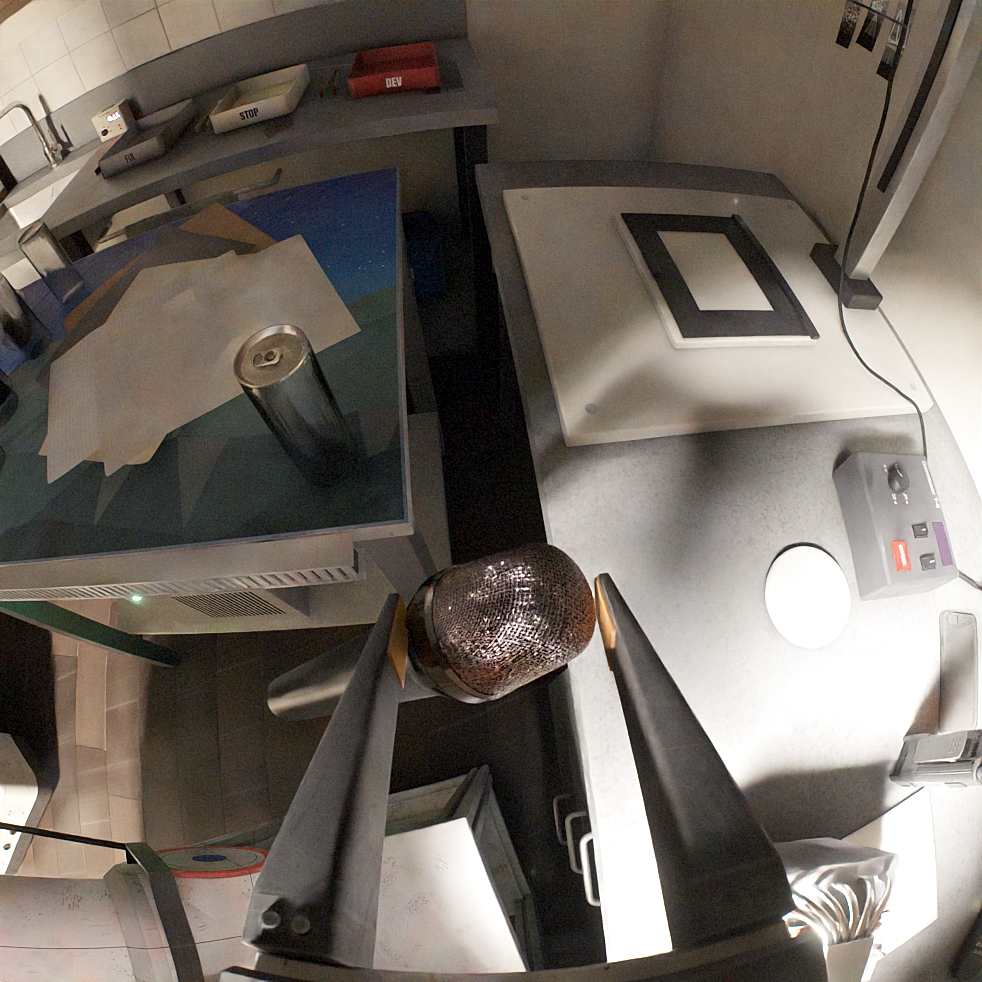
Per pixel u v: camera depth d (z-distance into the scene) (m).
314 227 0.624
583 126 1.264
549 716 1.111
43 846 0.866
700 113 0.978
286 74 0.827
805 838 0.321
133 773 1.022
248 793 1.023
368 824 0.099
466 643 0.147
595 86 1.137
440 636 0.152
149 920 0.193
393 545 0.492
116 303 0.586
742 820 0.078
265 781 1.040
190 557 0.415
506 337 1.106
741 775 0.357
